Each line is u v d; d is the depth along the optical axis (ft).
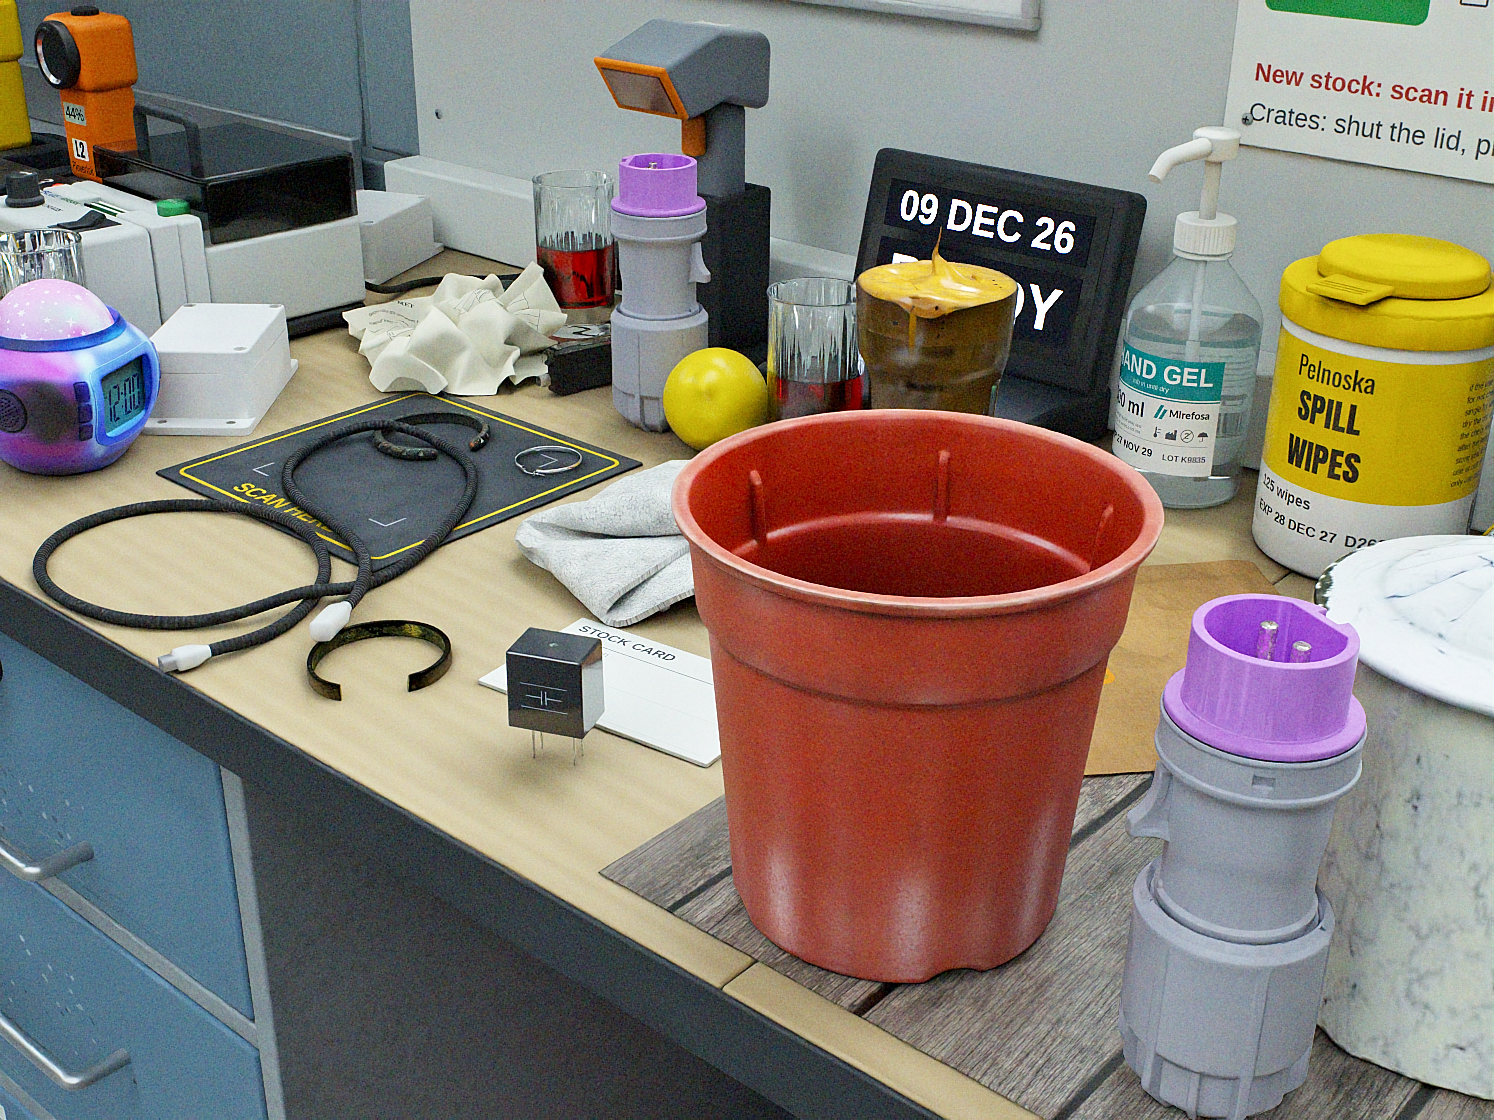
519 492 3.263
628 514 2.931
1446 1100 1.834
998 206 3.547
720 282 3.797
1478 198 3.095
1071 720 1.889
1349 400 2.814
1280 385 2.939
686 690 2.594
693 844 2.241
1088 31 3.486
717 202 3.728
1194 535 3.137
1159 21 3.381
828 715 1.825
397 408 3.660
